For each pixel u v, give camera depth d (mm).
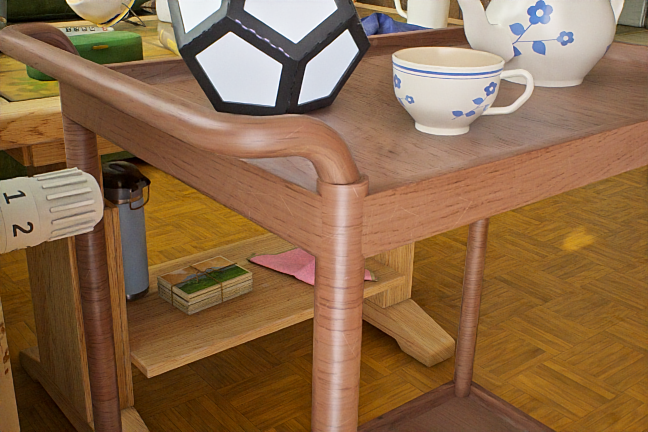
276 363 1593
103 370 822
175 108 422
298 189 443
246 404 1461
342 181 421
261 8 605
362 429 1165
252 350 1636
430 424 1216
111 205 1195
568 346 1682
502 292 1909
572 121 675
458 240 2199
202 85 658
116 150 1050
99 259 777
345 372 466
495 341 1694
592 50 776
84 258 772
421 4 1436
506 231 2268
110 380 831
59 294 1246
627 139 590
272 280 1544
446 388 1271
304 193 439
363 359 1614
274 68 623
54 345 1333
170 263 1605
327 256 439
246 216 497
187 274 1472
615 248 2173
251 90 648
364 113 684
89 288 785
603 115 698
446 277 1979
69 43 697
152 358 1273
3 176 2343
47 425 1389
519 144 606
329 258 438
